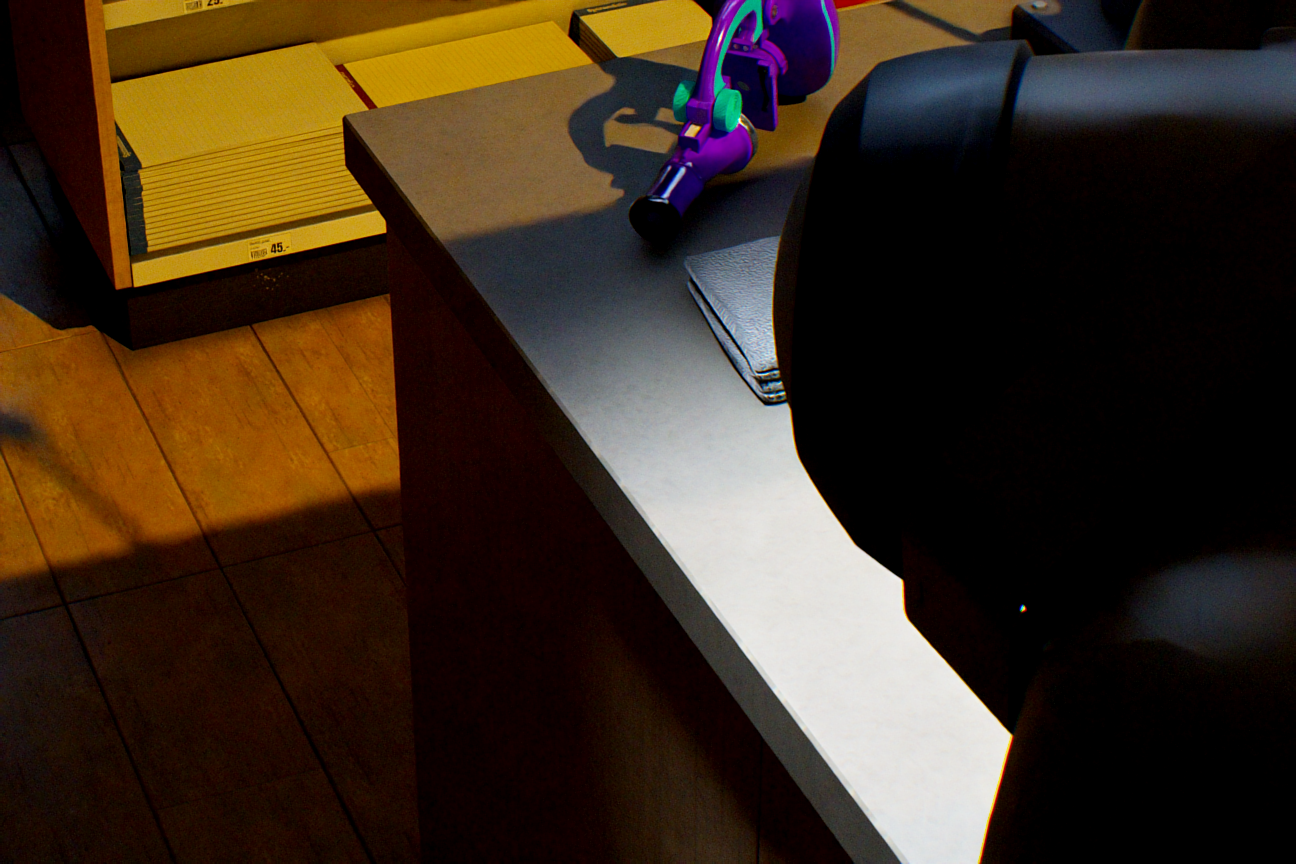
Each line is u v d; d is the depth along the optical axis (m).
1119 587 0.490
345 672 2.819
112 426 3.245
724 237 1.737
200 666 2.846
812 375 0.548
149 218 3.288
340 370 3.312
